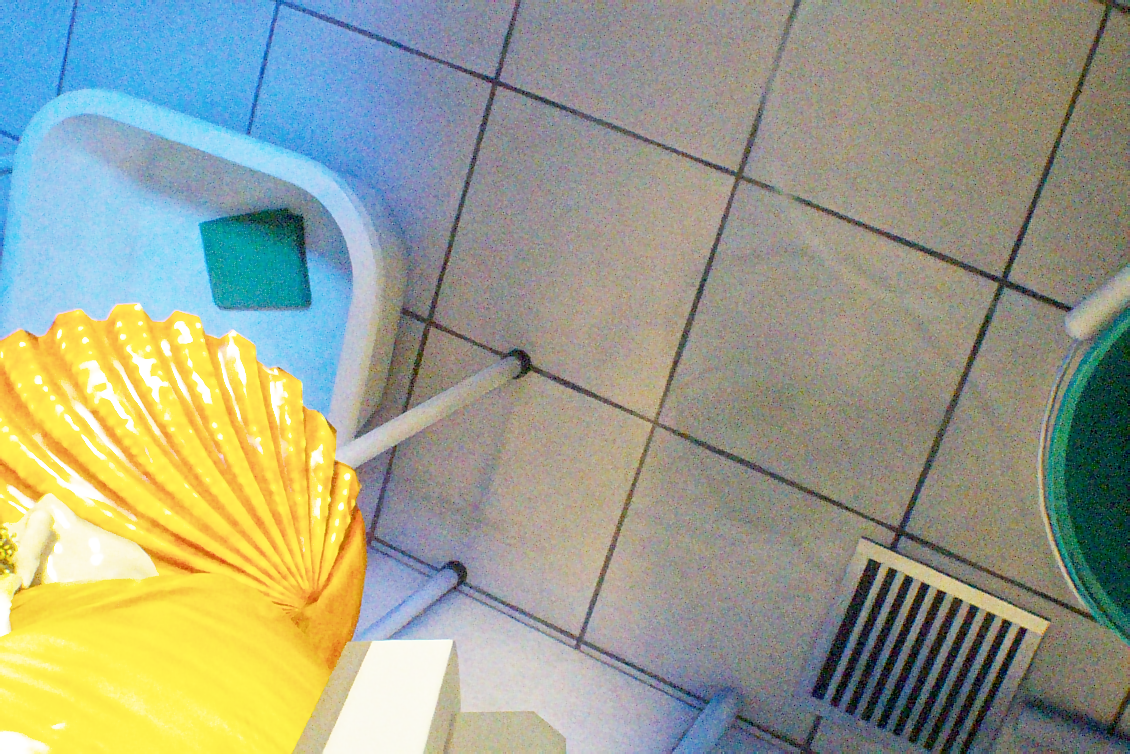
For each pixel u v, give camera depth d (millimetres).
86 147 1219
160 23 1261
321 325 1264
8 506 119
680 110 1102
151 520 120
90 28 1290
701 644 1201
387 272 1165
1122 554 882
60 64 1312
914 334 1074
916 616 1123
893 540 1118
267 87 1234
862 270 1078
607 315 1165
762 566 1164
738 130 1089
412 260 1220
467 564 1269
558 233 1164
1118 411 968
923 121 1036
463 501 1256
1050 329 1035
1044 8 985
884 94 1042
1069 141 1000
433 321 1226
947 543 1102
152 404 122
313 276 1256
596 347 1175
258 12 1221
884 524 1117
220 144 1110
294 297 1253
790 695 1181
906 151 1045
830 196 1074
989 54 1007
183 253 1302
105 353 125
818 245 1087
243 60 1237
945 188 1041
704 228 1117
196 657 84
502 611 1267
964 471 1084
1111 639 1069
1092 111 989
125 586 102
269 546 124
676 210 1122
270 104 1237
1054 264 1023
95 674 80
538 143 1153
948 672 1123
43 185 1206
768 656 1181
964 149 1029
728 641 1191
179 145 1277
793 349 1113
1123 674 1072
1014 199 1024
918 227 1055
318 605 126
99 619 84
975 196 1034
